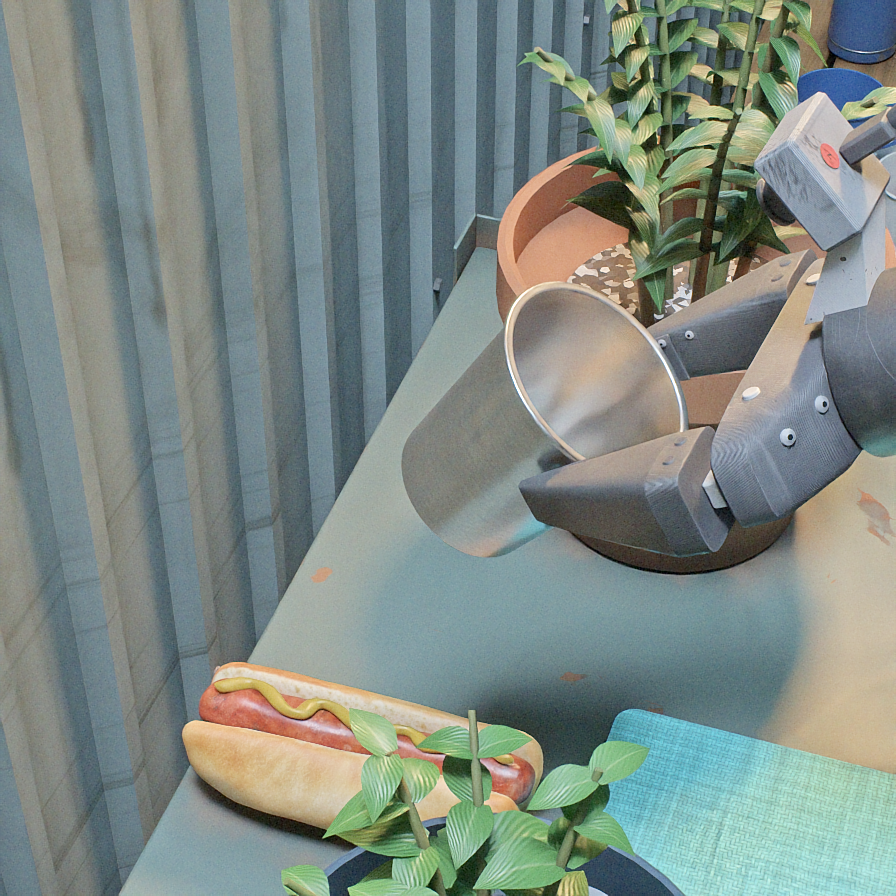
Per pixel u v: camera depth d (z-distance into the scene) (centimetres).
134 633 98.4
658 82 87.7
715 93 89.9
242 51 92.2
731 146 80.9
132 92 82.5
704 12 214.4
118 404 90.5
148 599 99.2
